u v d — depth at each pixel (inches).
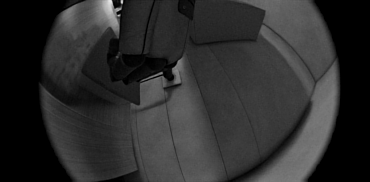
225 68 16.71
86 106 3.02
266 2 22.35
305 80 12.36
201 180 7.17
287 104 10.83
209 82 15.01
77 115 2.00
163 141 10.65
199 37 19.37
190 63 17.68
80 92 2.67
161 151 9.85
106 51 3.69
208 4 12.37
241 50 19.58
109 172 2.16
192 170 8.20
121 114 6.95
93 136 2.75
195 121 11.92
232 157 8.55
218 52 19.37
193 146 10.10
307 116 5.86
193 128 11.43
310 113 5.26
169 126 11.78
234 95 13.35
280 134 8.43
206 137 10.61
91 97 3.70
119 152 4.45
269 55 18.54
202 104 13.14
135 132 11.33
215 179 7.02
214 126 11.29
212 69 16.44
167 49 2.12
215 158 8.87
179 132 11.26
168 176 7.69
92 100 3.75
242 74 15.66
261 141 8.97
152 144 10.40
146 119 12.46
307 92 10.19
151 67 2.27
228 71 16.27
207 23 16.39
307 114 6.30
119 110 6.83
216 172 7.66
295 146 3.78
